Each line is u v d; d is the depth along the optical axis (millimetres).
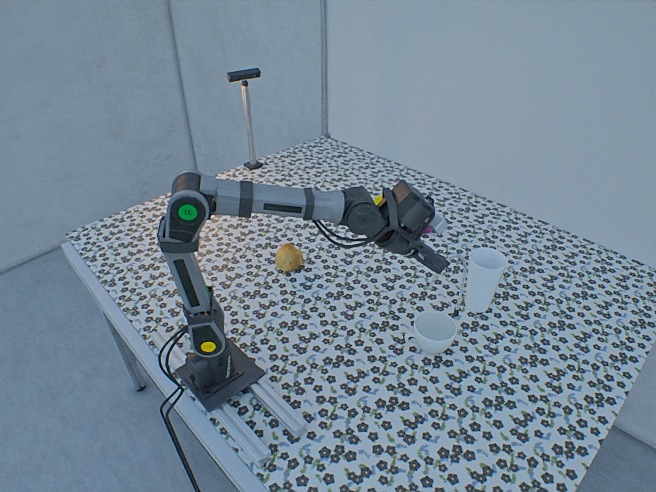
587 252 1289
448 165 1628
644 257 1229
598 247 1309
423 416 853
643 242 1215
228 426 807
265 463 777
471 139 1511
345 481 749
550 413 847
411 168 1767
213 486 1516
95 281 1210
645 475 1485
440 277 1205
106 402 1803
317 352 994
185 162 3214
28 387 1853
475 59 1377
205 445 843
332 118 1986
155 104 2863
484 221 1437
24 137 2355
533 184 1408
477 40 1344
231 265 1261
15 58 2161
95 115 2605
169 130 3016
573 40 1139
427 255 808
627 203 1208
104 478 1527
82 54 2405
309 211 699
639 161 1140
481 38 1332
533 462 764
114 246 1345
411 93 1616
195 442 1660
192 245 672
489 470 756
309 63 2030
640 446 1583
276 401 859
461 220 1443
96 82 2529
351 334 1038
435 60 1485
